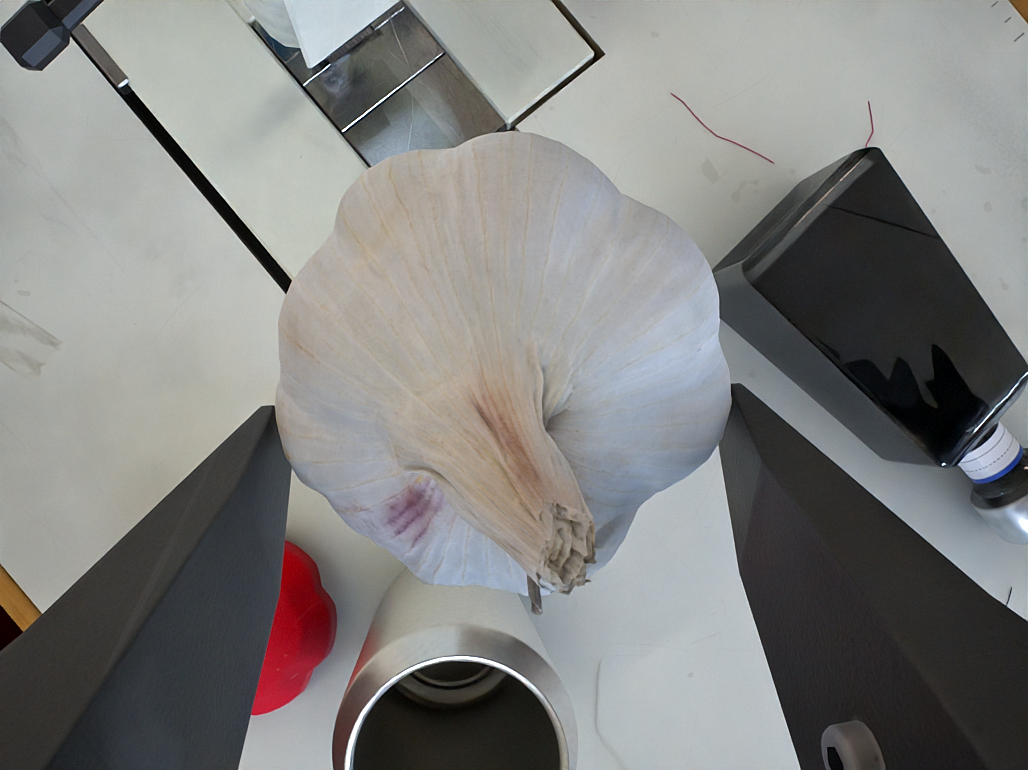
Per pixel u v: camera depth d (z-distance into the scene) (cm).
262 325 38.7
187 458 38.1
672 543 39.5
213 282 38.6
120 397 38.0
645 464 8.6
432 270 7.9
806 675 8.4
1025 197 41.8
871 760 7.0
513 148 8.4
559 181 8.2
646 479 8.9
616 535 9.4
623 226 8.4
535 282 7.8
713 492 39.8
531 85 40.2
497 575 9.0
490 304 7.7
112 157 38.6
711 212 40.5
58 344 38.0
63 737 6.2
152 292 38.4
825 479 8.4
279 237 39.0
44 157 38.4
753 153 40.9
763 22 41.3
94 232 38.4
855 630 7.2
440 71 40.0
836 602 7.5
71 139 38.5
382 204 8.4
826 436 40.4
